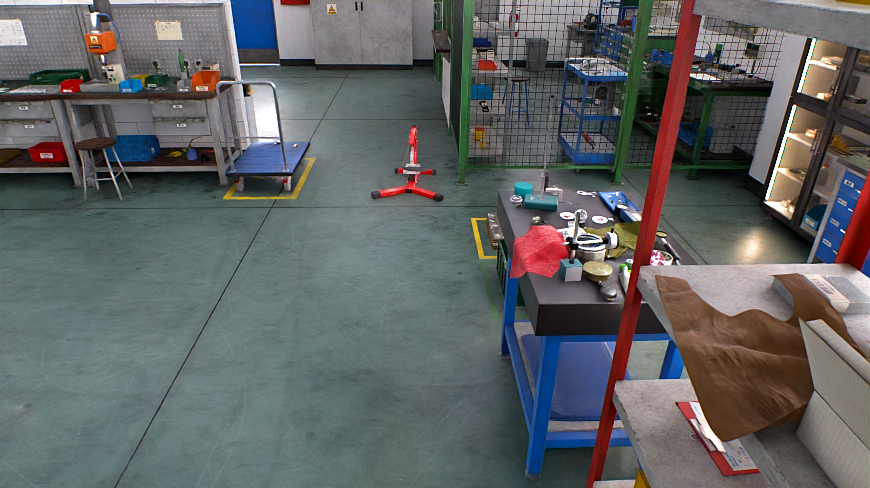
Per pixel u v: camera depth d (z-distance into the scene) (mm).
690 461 1107
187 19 4609
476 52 5408
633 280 1170
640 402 1257
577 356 2392
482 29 4764
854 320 1000
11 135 4424
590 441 2012
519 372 2328
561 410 2091
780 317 1007
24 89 4363
